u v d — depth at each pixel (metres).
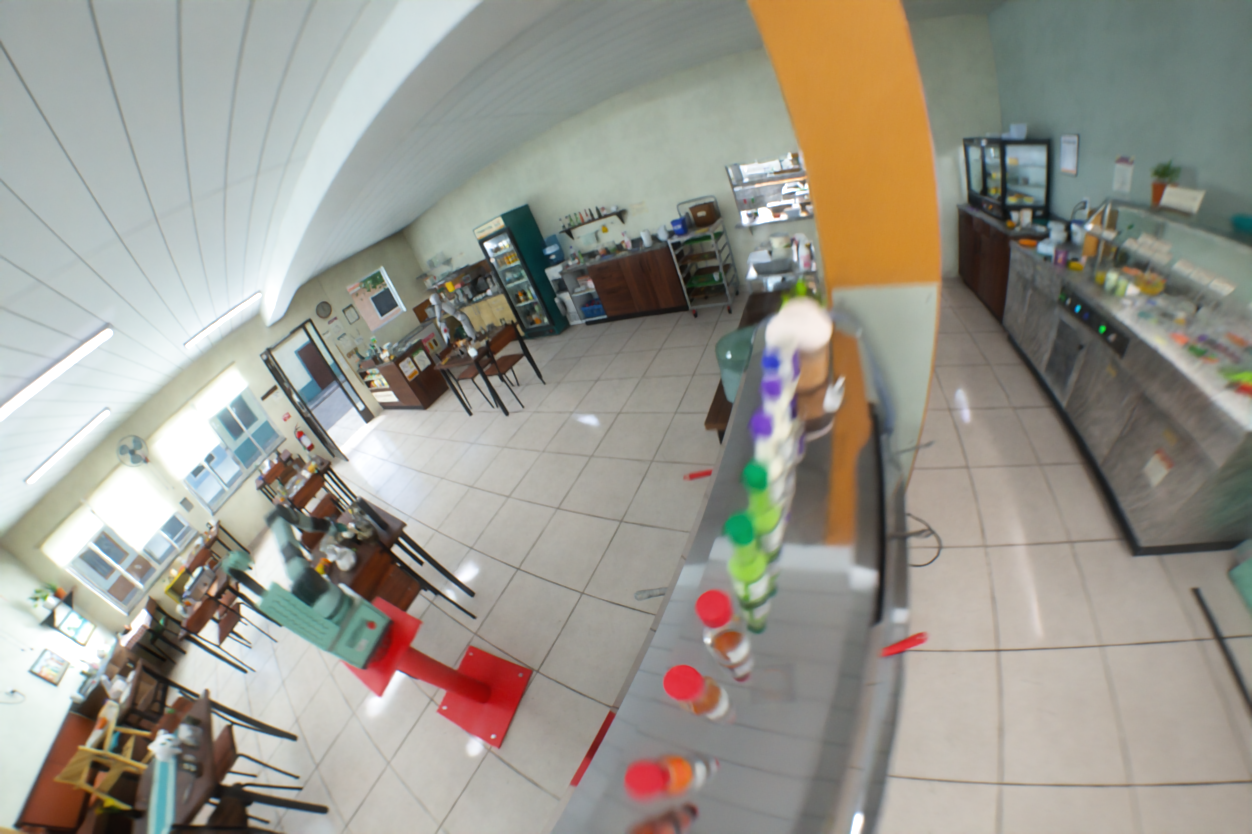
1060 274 1.019
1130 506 0.553
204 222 1.059
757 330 0.988
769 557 0.454
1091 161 0.812
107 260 0.576
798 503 0.505
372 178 2.430
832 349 0.776
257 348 3.932
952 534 1.196
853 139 0.606
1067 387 1.077
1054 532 0.851
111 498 1.769
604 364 4.017
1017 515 1.037
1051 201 1.347
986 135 1.697
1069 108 0.804
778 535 0.435
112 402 1.480
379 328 5.988
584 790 0.260
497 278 5.105
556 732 1.176
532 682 1.430
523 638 1.670
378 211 3.661
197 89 0.415
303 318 4.622
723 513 0.549
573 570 1.977
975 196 2.026
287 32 0.489
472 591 2.006
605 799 0.244
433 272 6.571
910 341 0.840
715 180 3.604
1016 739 0.426
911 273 0.733
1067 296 0.998
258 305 3.526
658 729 0.308
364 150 1.323
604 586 1.822
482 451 3.445
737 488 0.579
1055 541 0.822
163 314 1.393
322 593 0.863
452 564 2.301
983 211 1.974
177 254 1.052
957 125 1.905
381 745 1.162
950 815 0.371
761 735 0.263
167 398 2.635
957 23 1.262
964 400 1.724
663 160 3.683
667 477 2.342
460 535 2.537
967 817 0.336
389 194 3.249
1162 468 0.415
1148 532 0.435
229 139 0.730
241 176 1.016
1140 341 0.525
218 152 0.739
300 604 0.750
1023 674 0.569
